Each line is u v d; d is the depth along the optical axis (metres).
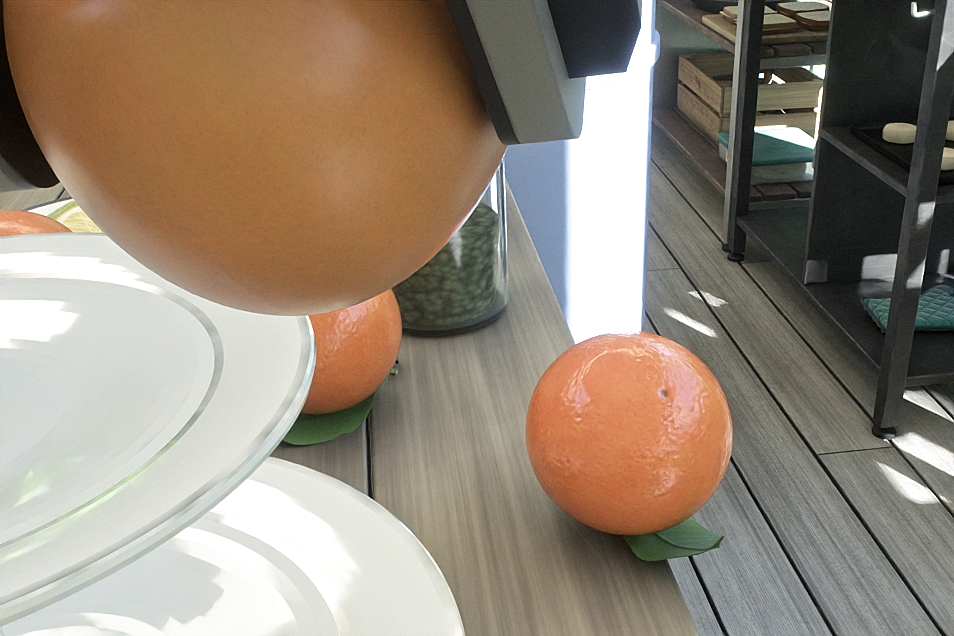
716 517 1.684
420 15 0.087
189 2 0.080
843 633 1.448
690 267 2.556
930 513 1.676
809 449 1.861
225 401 0.253
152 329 0.296
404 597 0.343
